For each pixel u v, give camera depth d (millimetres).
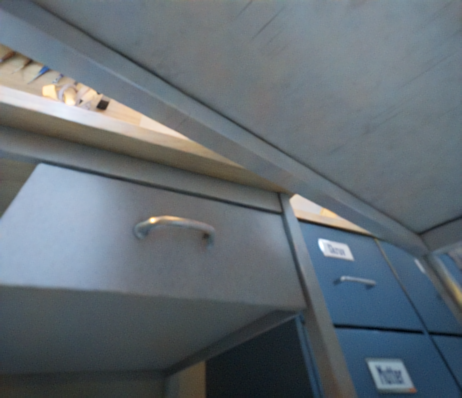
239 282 333
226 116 330
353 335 512
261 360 516
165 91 274
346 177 429
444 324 644
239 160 323
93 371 546
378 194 467
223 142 301
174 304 332
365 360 484
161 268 304
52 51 220
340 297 565
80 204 319
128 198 353
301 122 345
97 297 298
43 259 262
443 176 446
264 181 476
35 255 261
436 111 350
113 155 395
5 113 343
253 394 504
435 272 526
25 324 334
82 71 233
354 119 349
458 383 541
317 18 259
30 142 351
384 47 284
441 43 286
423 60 298
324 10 254
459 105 346
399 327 576
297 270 391
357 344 502
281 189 495
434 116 355
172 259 317
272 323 383
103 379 544
